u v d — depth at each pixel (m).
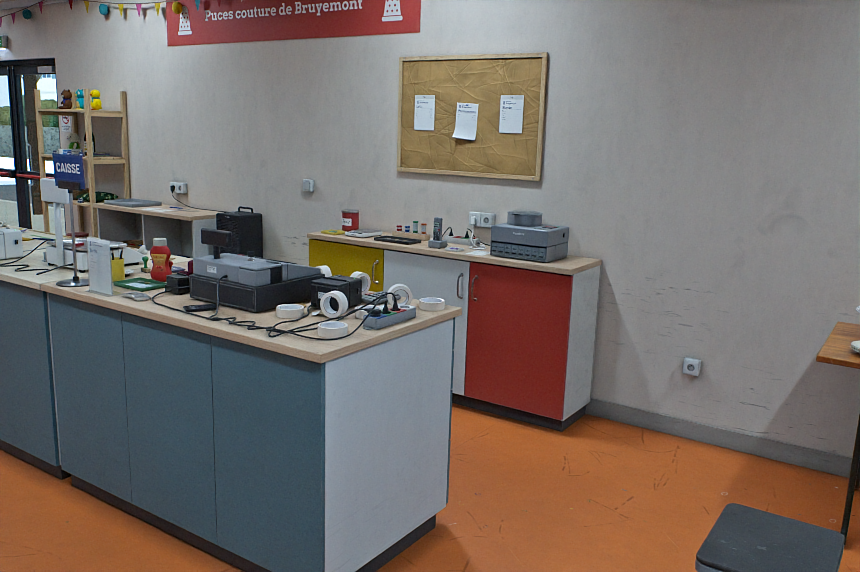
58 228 3.311
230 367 2.503
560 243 4.046
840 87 3.367
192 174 5.914
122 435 2.928
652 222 3.938
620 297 4.098
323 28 4.958
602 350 4.204
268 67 5.290
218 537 2.682
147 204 5.945
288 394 2.366
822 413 3.615
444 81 4.494
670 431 4.042
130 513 3.036
